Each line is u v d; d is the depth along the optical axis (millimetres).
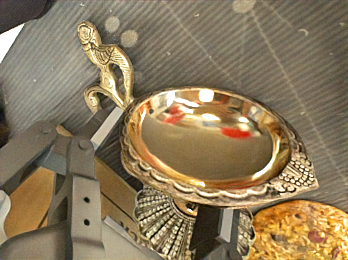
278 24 164
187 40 185
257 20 166
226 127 183
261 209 226
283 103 183
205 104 192
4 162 120
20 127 277
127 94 190
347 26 153
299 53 167
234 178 155
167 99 194
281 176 132
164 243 184
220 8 170
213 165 168
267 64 176
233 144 175
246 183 148
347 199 199
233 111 184
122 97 199
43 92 246
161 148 179
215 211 154
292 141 148
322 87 171
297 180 131
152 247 187
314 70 168
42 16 207
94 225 111
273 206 219
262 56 174
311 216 204
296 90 177
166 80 203
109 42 204
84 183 122
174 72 198
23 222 186
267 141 164
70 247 102
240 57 179
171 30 185
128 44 200
